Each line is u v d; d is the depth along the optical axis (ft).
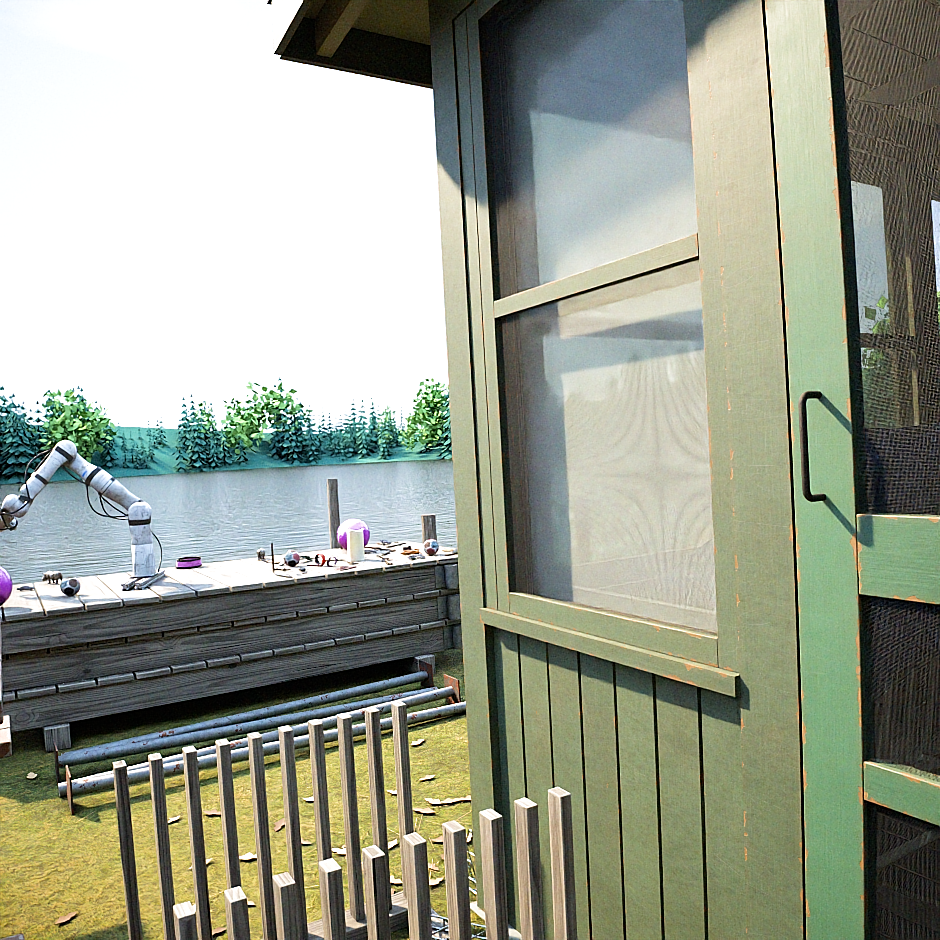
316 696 11.027
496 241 5.458
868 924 3.254
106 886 6.567
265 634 11.486
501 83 5.606
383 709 10.427
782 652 3.549
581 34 4.541
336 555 14.108
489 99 5.442
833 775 3.348
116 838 7.448
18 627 9.792
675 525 4.144
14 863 6.993
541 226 4.978
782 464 3.499
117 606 10.374
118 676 10.372
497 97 5.307
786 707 3.543
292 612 11.662
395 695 11.134
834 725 3.335
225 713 11.160
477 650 5.842
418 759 9.142
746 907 3.786
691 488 4.034
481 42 5.414
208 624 11.023
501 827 4.018
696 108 3.814
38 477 11.282
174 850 7.178
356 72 6.732
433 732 10.012
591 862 4.926
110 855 7.112
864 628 3.232
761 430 3.585
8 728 6.374
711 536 3.937
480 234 5.531
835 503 3.283
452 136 5.739
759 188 3.511
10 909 6.226
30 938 5.817
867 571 3.173
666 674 4.141
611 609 4.932
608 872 4.787
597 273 4.510
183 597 10.816
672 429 4.124
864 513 3.200
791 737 3.526
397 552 14.141
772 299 3.492
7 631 9.727
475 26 5.433
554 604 5.036
